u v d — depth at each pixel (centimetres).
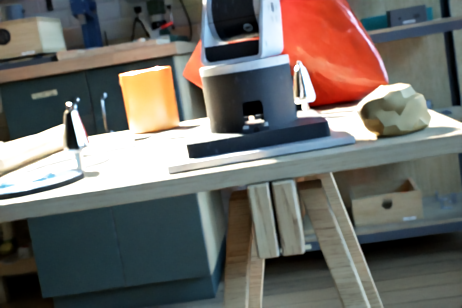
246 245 71.9
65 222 248.8
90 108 242.4
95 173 77.8
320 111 103.2
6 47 243.1
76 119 79.9
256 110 74.5
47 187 71.0
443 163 299.5
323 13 106.0
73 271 251.2
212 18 75.8
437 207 277.8
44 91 242.6
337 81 105.2
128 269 249.7
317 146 68.5
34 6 308.6
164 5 290.3
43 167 91.1
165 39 254.5
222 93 72.9
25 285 312.7
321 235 71.0
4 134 317.8
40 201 67.7
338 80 105.0
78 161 80.7
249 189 66.1
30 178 73.9
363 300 71.6
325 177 112.5
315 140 69.2
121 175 73.3
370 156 65.6
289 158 66.5
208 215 263.1
